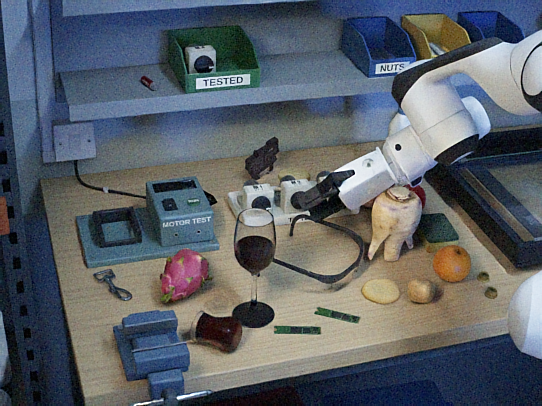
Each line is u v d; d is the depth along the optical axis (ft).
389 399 7.369
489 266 5.912
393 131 6.295
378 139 7.364
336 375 8.512
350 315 5.343
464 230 6.261
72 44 5.974
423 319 5.378
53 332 7.095
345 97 7.051
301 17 6.523
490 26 7.128
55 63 5.993
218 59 6.389
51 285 6.879
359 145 7.202
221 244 5.861
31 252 6.673
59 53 5.970
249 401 7.039
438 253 5.670
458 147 5.100
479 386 8.301
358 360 5.167
